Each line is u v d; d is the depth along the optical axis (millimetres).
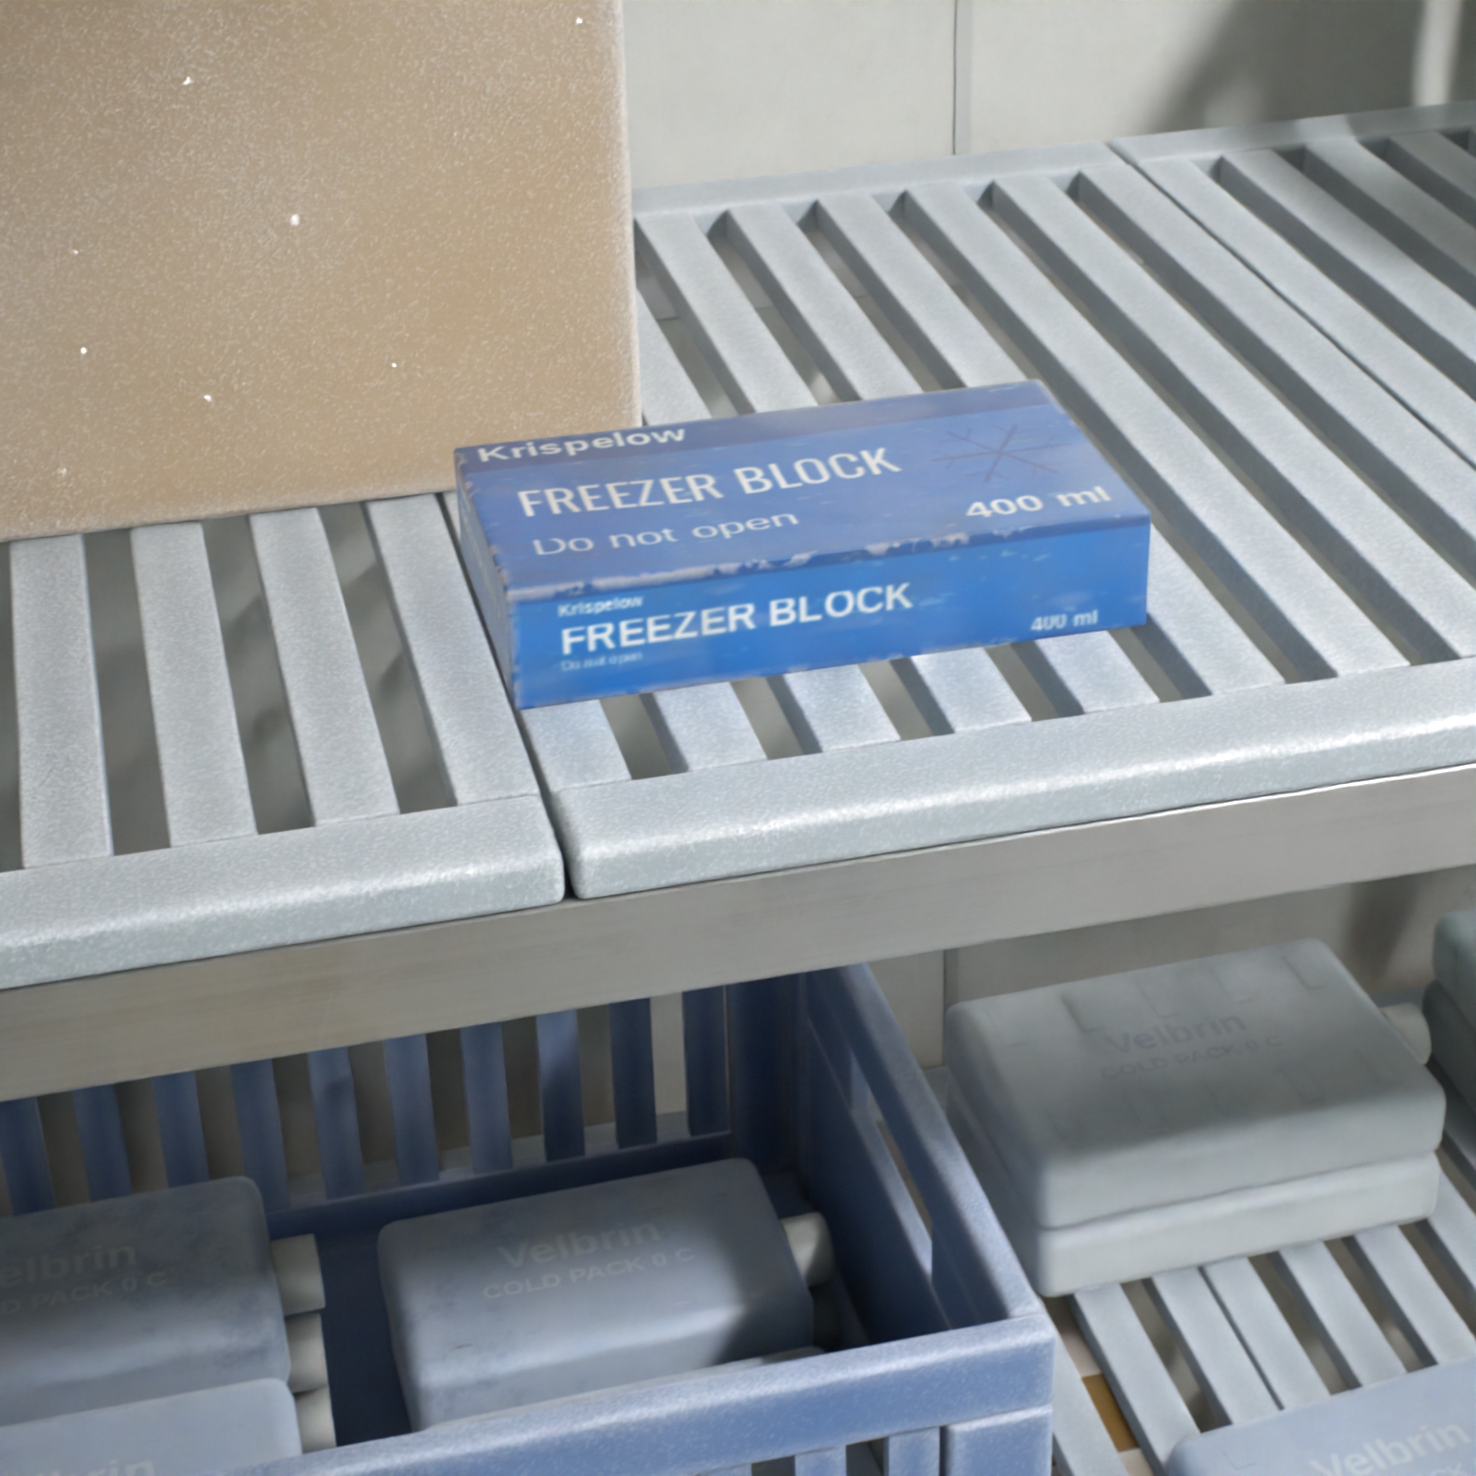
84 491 789
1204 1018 1178
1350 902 1339
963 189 1036
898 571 708
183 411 784
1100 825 679
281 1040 653
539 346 797
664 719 699
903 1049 996
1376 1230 1165
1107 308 935
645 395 872
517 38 753
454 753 686
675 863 653
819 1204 1147
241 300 772
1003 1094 1139
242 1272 993
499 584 697
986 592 717
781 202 1022
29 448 779
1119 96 1114
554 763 681
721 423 771
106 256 758
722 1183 1078
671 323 1116
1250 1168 1122
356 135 756
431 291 782
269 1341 971
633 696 1193
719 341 908
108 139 743
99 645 1124
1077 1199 1105
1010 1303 881
